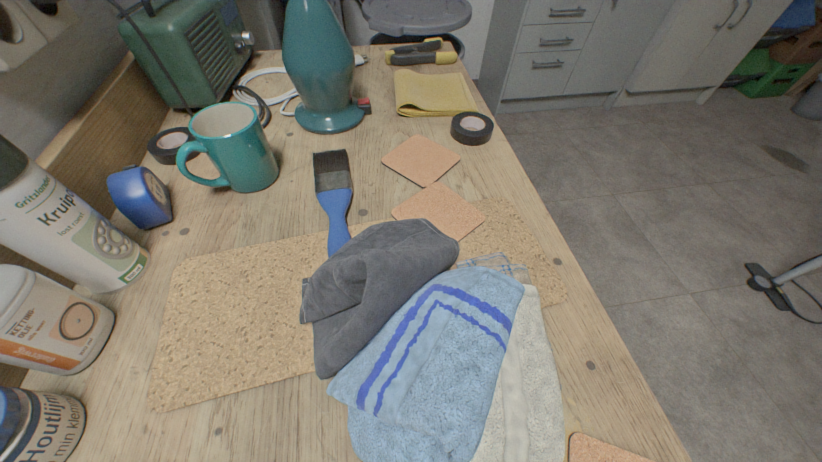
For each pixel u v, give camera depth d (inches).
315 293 11.66
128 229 15.25
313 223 15.72
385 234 13.78
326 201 15.77
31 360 9.72
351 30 75.15
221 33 21.31
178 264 13.97
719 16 69.32
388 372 9.13
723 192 68.21
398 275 10.06
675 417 41.62
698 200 66.56
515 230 15.55
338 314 11.81
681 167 73.06
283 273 13.80
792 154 76.91
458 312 9.55
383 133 20.44
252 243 14.89
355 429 9.55
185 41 17.72
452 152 19.07
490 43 79.59
